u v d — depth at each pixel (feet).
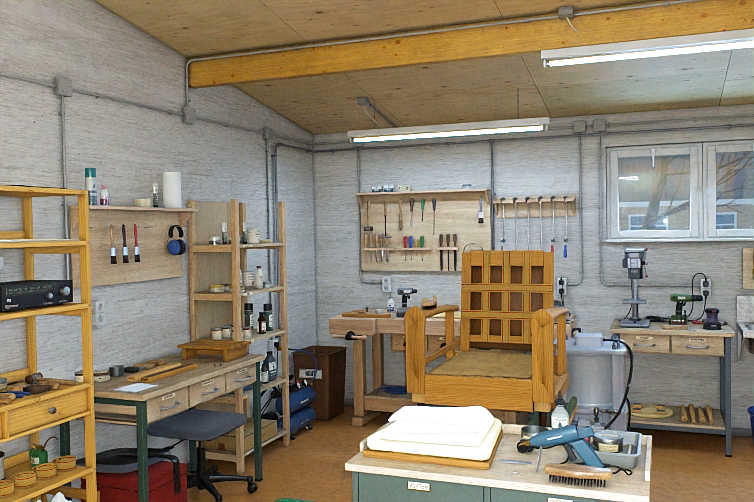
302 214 21.178
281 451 17.283
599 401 14.441
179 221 15.632
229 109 17.646
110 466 12.253
